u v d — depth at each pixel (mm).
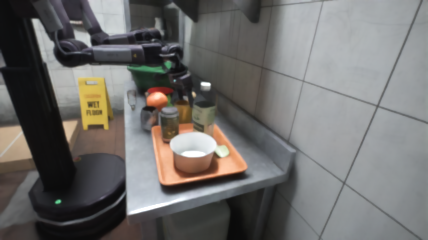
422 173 338
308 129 559
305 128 568
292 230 661
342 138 468
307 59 536
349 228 473
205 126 710
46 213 961
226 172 559
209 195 524
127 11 1382
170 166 608
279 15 614
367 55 399
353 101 435
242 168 604
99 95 2134
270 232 781
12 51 789
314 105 532
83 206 990
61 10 644
